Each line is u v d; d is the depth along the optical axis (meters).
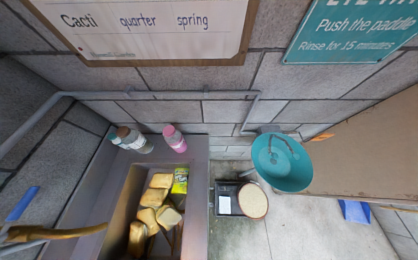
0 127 0.317
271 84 0.406
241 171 1.431
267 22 0.255
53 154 0.423
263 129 0.654
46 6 0.229
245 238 1.109
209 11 0.232
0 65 0.316
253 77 0.382
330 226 1.144
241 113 0.566
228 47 0.291
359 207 1.216
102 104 0.518
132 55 0.312
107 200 0.564
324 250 1.056
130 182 0.648
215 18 0.242
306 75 0.372
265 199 1.042
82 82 0.409
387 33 0.265
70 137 0.473
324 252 1.050
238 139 0.867
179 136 0.667
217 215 1.170
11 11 0.244
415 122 0.391
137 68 0.358
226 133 0.775
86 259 0.459
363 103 0.489
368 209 1.165
